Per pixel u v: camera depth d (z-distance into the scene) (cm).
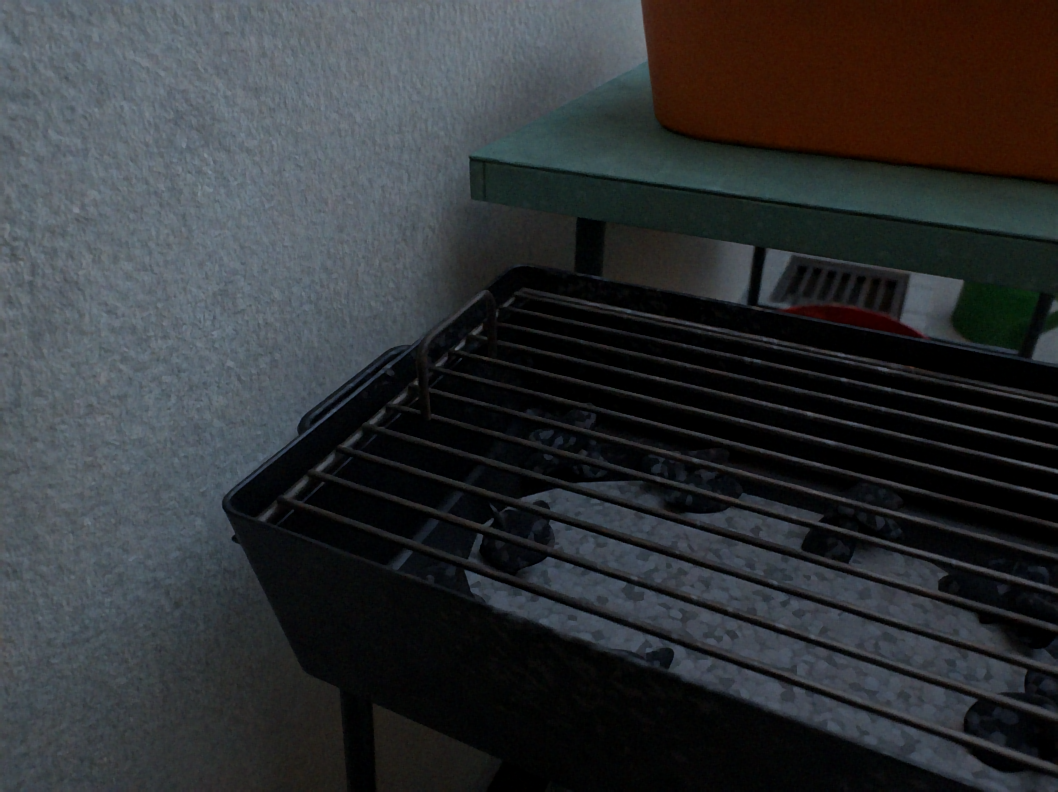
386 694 36.7
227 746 50.3
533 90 67.0
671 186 49.8
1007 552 46.4
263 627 50.8
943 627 41.5
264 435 46.6
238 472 45.4
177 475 41.3
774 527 47.9
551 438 51.4
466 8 55.2
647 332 52.5
